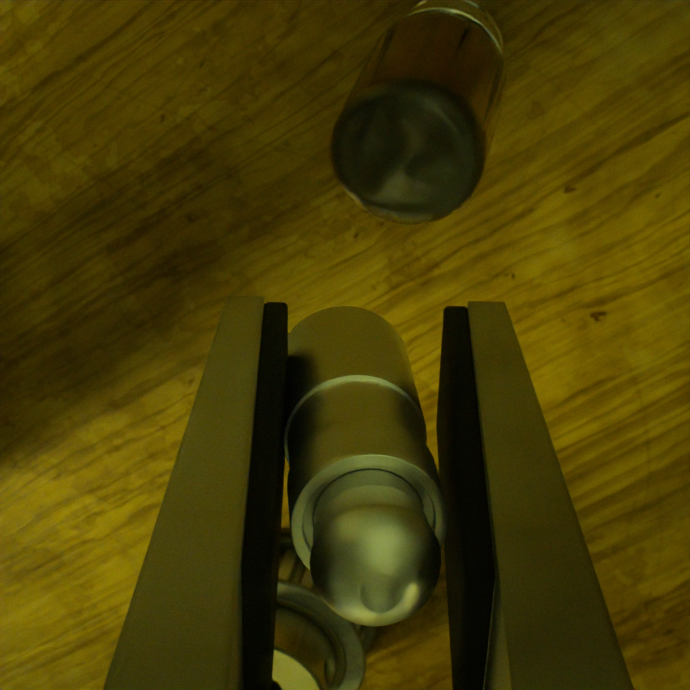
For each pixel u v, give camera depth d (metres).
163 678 0.095
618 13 0.252
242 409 0.119
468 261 0.278
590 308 0.275
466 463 0.115
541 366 0.282
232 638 0.098
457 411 0.120
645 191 0.263
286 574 0.306
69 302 0.305
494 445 0.115
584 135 0.262
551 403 0.285
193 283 0.295
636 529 0.291
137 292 0.299
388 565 0.106
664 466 0.284
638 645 0.303
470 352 0.127
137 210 0.292
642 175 0.262
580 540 0.105
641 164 0.261
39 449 0.322
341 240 0.283
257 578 0.106
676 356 0.274
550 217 0.270
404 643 0.318
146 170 0.288
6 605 0.344
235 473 0.112
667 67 0.253
